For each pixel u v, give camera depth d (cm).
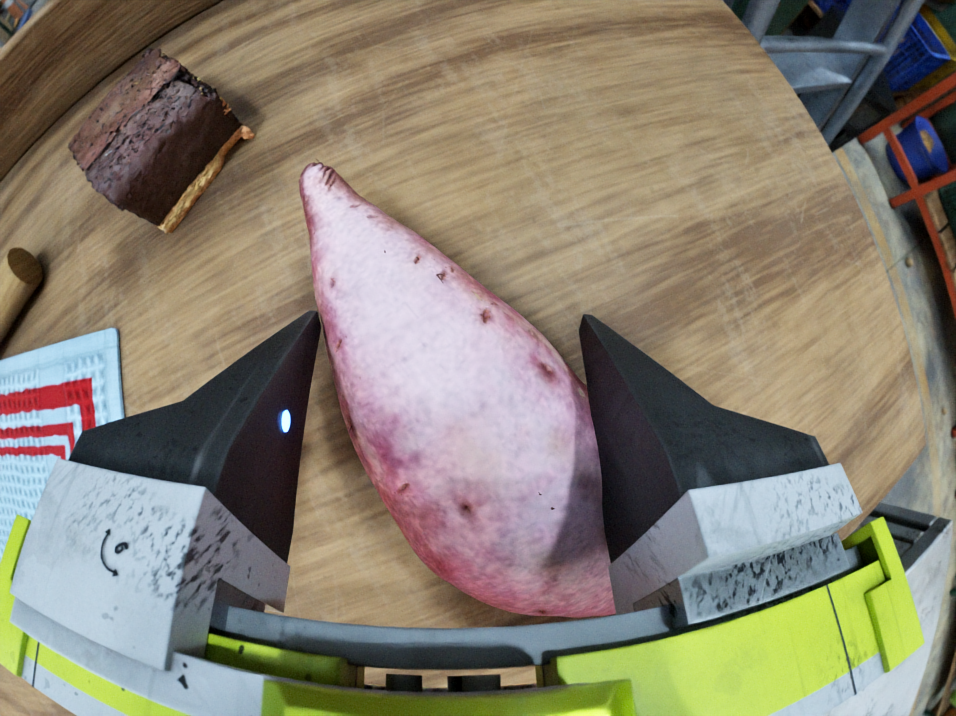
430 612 15.1
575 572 9.2
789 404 16.6
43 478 14.0
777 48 23.5
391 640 5.1
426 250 10.5
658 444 6.5
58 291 15.2
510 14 17.5
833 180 17.8
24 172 15.4
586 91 17.2
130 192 11.9
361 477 15.5
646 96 17.4
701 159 17.3
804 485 5.5
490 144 16.8
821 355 16.9
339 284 9.8
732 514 5.2
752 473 6.0
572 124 17.0
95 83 15.9
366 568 15.2
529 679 15.1
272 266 15.9
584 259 16.5
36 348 14.8
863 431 16.8
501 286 16.3
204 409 6.5
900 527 18.9
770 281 17.0
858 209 17.8
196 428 6.1
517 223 16.5
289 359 8.5
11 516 13.5
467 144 16.7
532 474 8.7
